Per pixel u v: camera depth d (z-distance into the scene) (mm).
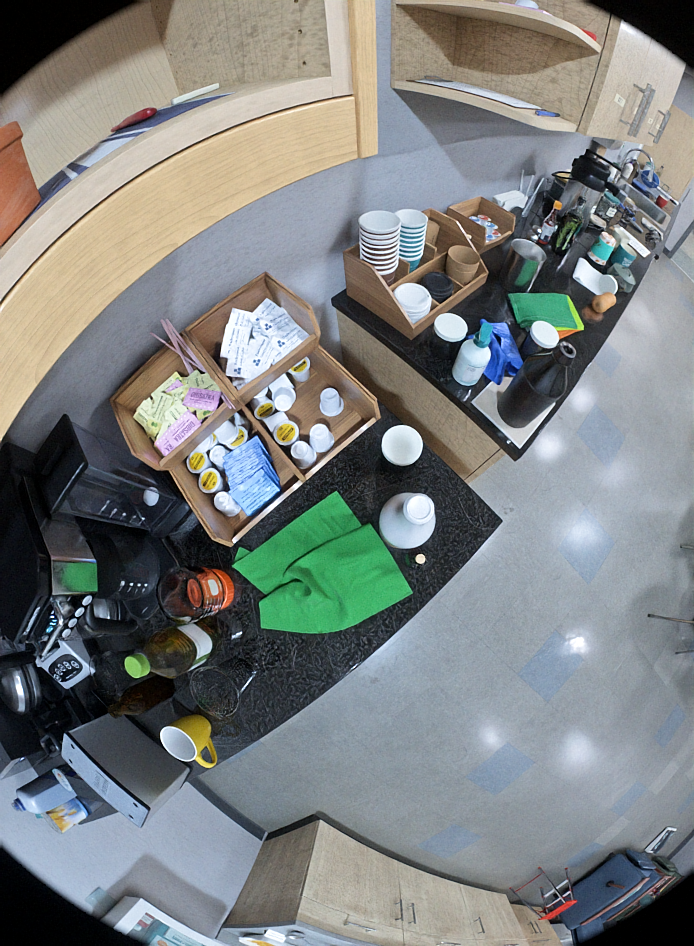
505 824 996
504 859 867
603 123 236
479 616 1397
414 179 583
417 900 553
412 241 634
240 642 572
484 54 204
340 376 595
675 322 1883
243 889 497
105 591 428
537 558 1454
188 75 120
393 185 567
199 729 463
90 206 88
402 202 636
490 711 1257
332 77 100
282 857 746
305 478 577
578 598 1384
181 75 120
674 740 980
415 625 1400
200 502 553
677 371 1735
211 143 105
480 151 589
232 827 928
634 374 1720
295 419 682
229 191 144
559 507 1514
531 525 1498
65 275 105
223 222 405
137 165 89
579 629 1339
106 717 452
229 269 498
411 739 1237
